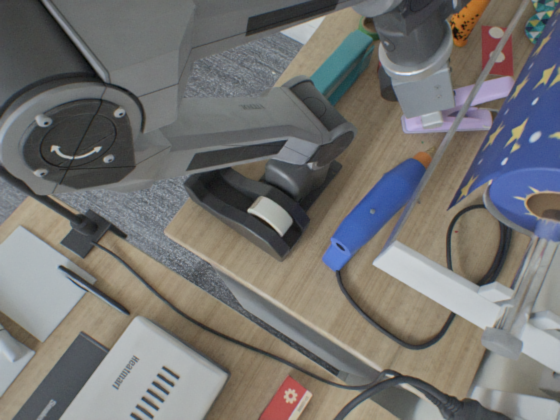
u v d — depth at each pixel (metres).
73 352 0.558
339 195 0.536
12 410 0.571
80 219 0.610
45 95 0.150
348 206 0.531
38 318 0.610
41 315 0.611
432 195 0.538
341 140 0.408
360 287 0.495
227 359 0.596
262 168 0.547
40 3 0.176
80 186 0.200
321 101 0.409
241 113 0.322
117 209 1.473
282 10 0.224
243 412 0.573
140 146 0.212
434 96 0.453
